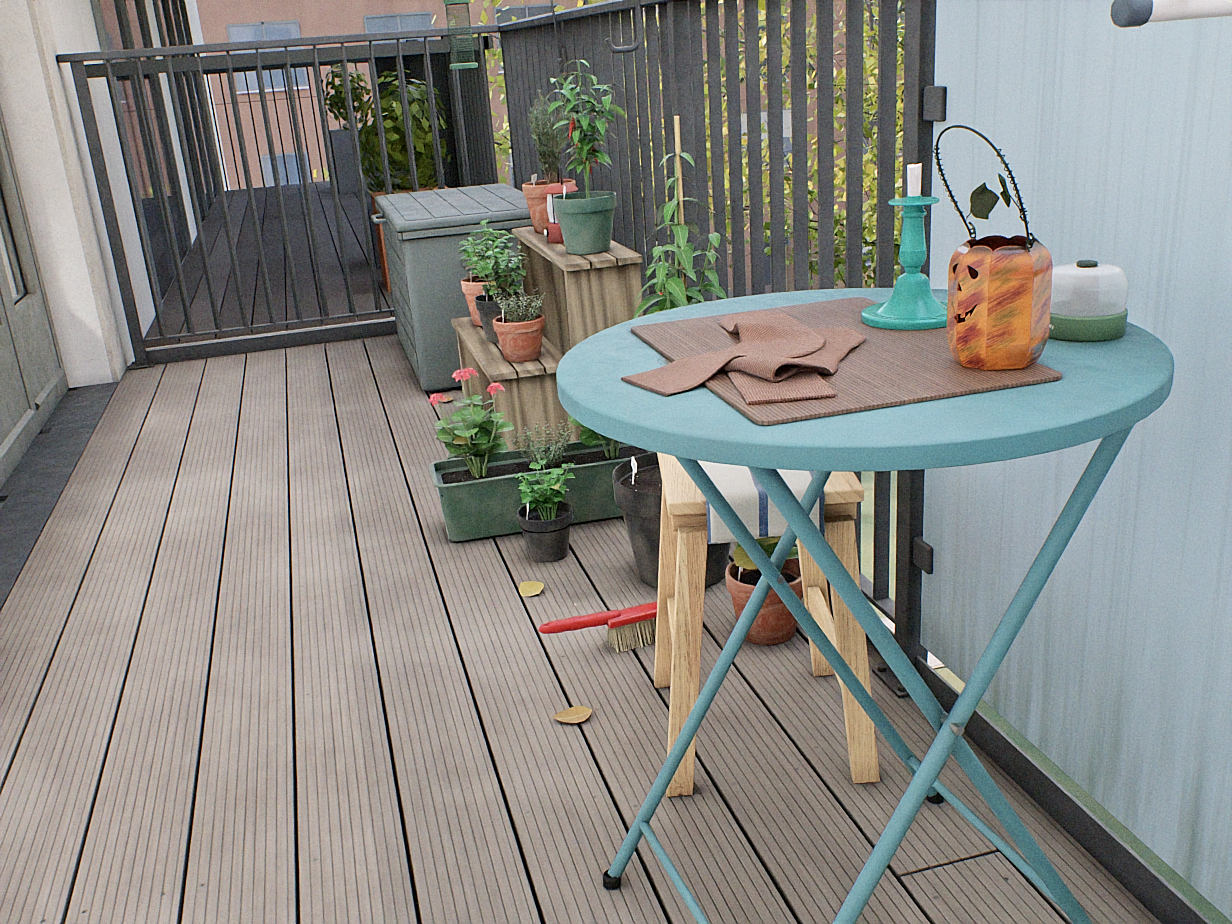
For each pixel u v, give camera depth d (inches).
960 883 55.53
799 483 58.30
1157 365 38.83
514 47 161.05
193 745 71.84
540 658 79.08
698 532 58.07
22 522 111.23
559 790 64.79
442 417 134.14
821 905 54.80
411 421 133.51
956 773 63.68
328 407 141.50
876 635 39.81
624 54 110.83
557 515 95.36
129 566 99.23
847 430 34.79
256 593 92.24
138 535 105.89
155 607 91.11
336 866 59.98
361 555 97.92
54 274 155.06
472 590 89.95
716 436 35.17
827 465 33.96
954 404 36.42
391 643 82.66
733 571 80.12
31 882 60.50
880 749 66.31
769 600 76.44
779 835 59.81
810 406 36.75
